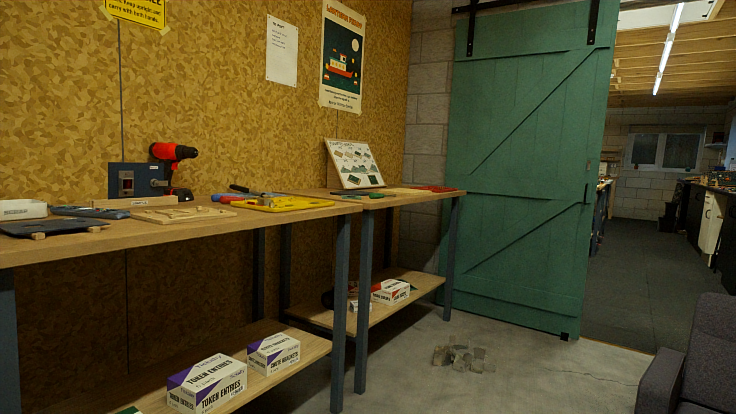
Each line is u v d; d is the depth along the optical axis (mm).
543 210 2584
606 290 3646
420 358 2239
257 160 1936
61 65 1252
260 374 1478
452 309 2993
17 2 1152
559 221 2555
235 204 1396
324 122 2321
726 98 7498
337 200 1800
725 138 7739
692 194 6257
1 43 1133
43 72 1217
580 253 2505
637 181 8853
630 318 2999
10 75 1156
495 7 2702
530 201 2639
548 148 2556
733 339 1575
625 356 2392
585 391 1999
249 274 1973
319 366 2103
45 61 1218
